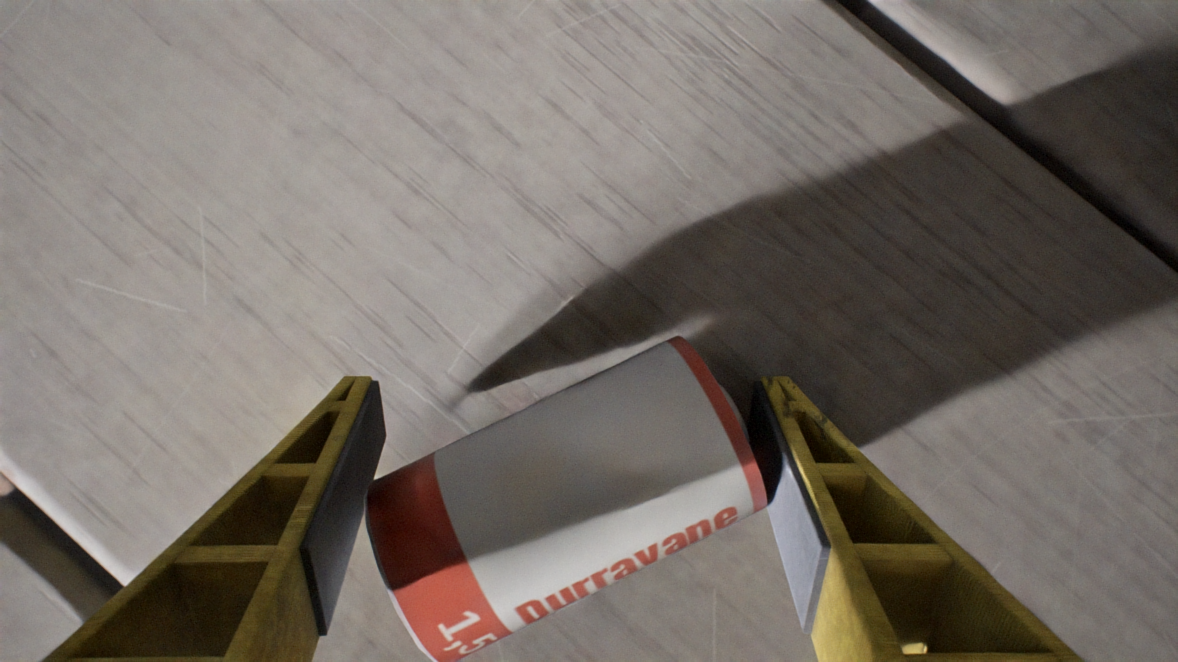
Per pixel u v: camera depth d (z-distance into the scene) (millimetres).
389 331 124
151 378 123
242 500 90
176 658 70
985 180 128
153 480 121
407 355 124
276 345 124
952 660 70
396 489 100
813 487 92
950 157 129
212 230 126
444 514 96
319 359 123
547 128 128
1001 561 121
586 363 124
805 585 90
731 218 127
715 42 130
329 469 94
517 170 127
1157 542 122
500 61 129
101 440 122
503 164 127
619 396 100
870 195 128
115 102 128
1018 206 128
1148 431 124
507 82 129
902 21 132
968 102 135
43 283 124
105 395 122
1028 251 127
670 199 127
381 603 119
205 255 125
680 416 97
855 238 127
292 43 129
